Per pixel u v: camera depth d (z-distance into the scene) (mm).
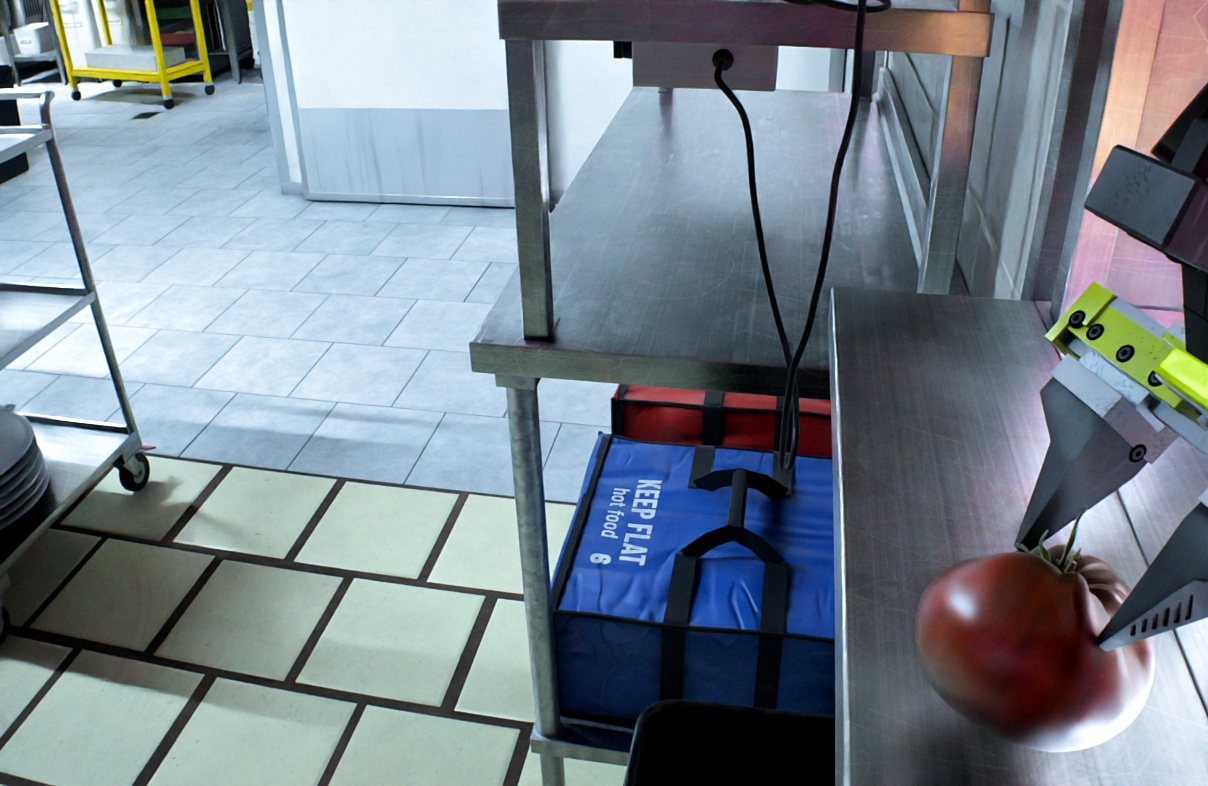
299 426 2567
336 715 1716
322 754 1638
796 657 1333
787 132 1758
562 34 896
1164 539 499
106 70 5808
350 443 2495
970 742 391
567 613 1366
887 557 497
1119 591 352
